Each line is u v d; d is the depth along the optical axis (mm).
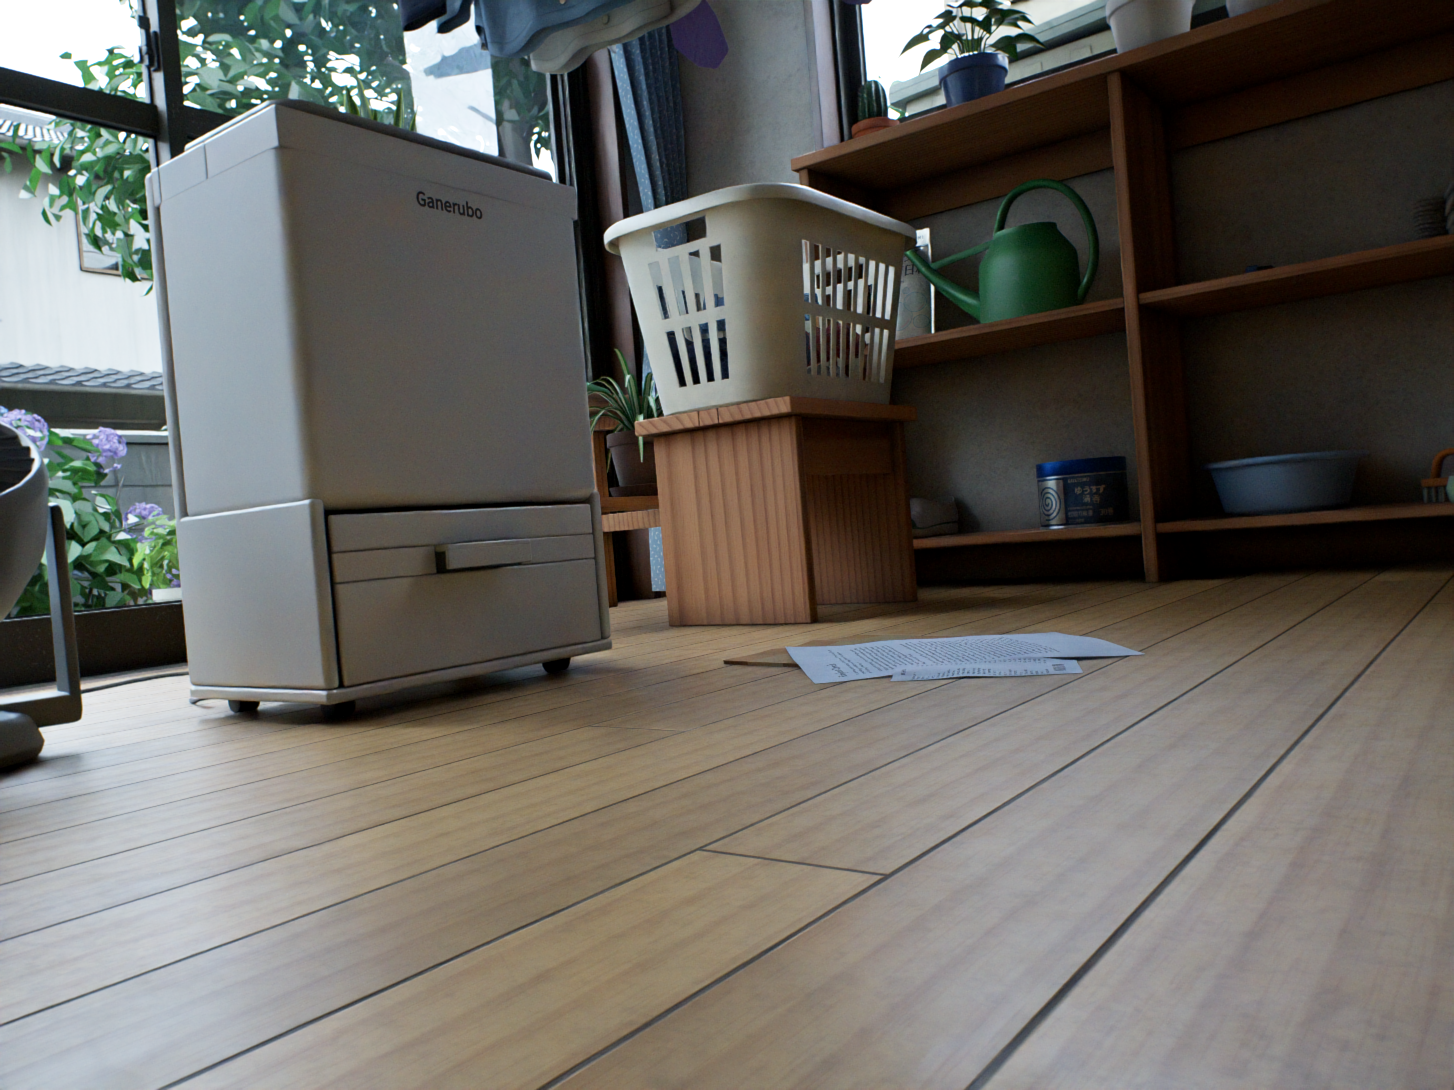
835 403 1528
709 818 512
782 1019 297
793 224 1455
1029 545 2079
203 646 1003
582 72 2398
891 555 1717
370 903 427
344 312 924
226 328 947
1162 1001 289
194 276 973
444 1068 284
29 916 446
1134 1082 250
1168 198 1862
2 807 675
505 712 898
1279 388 1814
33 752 836
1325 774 500
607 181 2394
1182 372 1871
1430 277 1666
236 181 924
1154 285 1766
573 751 705
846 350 1673
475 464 1027
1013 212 2064
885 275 1656
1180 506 1816
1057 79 1729
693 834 487
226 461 961
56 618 892
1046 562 2060
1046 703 737
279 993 344
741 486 1524
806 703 819
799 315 1481
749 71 2395
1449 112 1654
